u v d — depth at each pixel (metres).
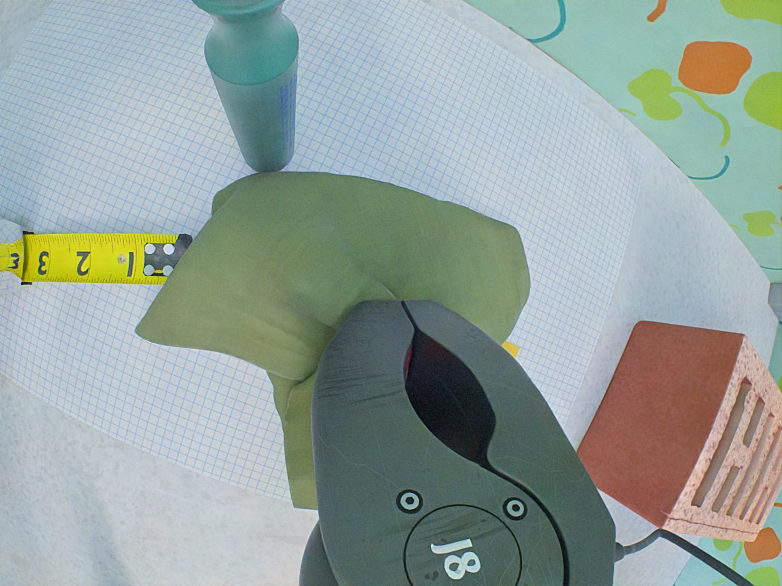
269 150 0.140
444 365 0.118
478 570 0.059
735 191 0.230
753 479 0.181
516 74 0.206
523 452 0.082
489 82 0.201
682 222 0.252
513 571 0.059
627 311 0.237
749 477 0.181
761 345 0.309
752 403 0.165
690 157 0.230
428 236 0.184
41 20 0.128
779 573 0.184
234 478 0.177
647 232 0.240
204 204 0.167
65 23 0.134
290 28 0.082
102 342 0.157
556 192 0.216
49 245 0.140
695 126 0.198
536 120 0.211
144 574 0.163
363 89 0.183
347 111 0.182
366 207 0.174
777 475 0.202
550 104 0.213
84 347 0.154
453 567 0.059
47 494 0.147
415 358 0.132
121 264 0.152
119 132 0.153
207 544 0.174
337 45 0.178
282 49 0.082
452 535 0.065
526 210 0.211
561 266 0.219
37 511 0.144
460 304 0.184
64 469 0.151
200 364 0.170
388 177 0.189
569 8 0.167
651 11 0.138
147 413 0.164
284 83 0.094
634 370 0.221
